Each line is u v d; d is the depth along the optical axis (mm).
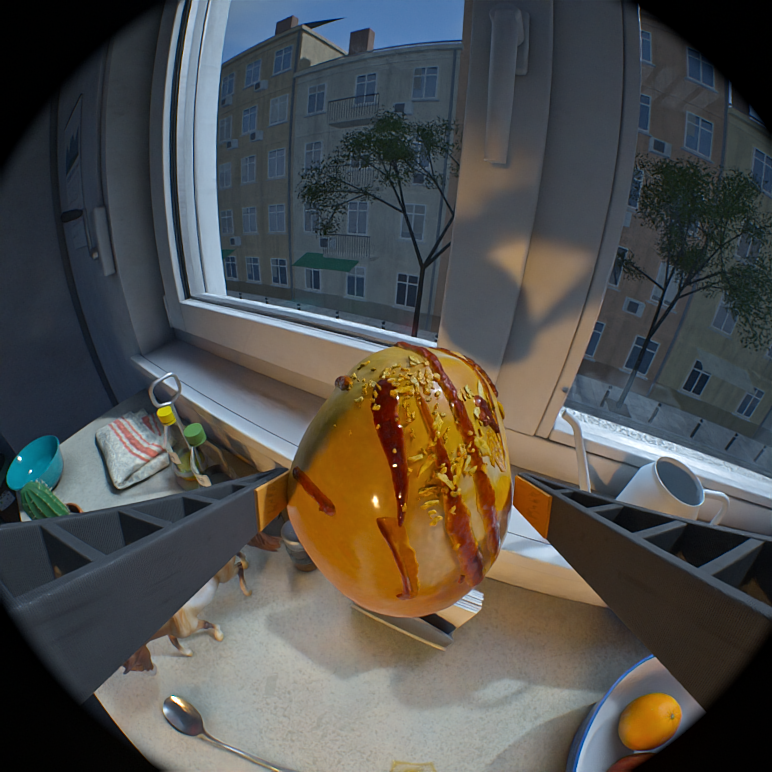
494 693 205
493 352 276
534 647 248
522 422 320
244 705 170
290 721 167
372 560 69
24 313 527
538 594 311
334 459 71
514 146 176
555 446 315
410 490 66
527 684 208
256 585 302
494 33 99
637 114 125
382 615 270
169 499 51
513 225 211
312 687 206
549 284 239
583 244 207
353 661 239
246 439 372
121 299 460
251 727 150
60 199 507
